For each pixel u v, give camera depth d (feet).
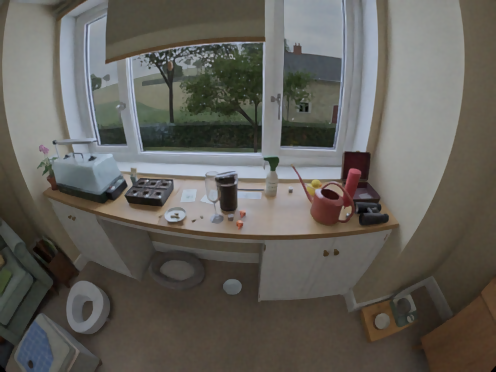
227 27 2.258
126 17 2.137
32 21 1.267
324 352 1.961
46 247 2.711
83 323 1.637
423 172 1.696
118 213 2.332
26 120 1.922
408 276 2.258
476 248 1.389
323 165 3.760
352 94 3.132
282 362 1.902
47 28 1.798
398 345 1.485
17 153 1.722
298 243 2.296
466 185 1.386
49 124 2.637
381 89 2.544
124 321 2.310
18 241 1.416
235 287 3.617
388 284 2.304
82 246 3.135
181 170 3.586
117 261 3.067
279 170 3.610
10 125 1.482
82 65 3.091
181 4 2.100
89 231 2.743
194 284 3.478
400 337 1.642
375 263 2.443
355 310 2.679
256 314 2.979
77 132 3.495
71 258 2.918
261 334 2.529
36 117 2.208
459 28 0.718
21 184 2.009
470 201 1.501
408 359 1.030
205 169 3.642
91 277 3.061
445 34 0.963
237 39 2.305
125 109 3.486
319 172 3.509
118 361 1.356
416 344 1.257
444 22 0.900
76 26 2.583
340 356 1.782
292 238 2.163
